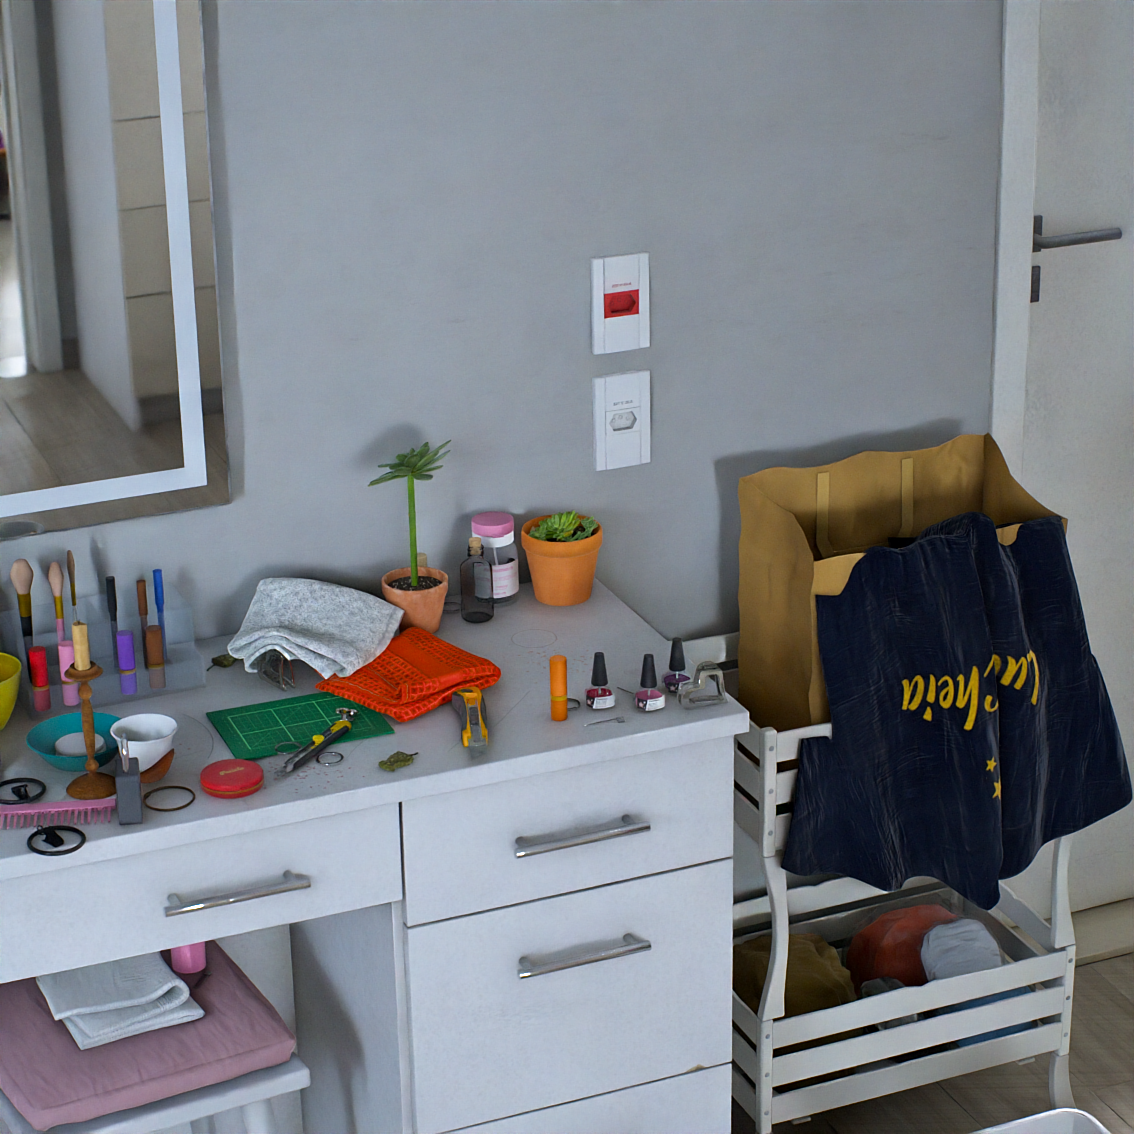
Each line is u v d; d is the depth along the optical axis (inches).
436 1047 123.45
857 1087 140.55
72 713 121.55
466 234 130.49
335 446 131.55
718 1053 129.80
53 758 117.77
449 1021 123.25
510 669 127.98
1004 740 135.19
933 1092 149.29
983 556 132.91
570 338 134.47
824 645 131.43
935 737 134.05
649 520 139.65
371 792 117.17
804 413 141.08
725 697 124.03
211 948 130.14
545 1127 127.33
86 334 123.61
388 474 128.53
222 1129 141.18
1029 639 135.24
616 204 133.00
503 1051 124.95
